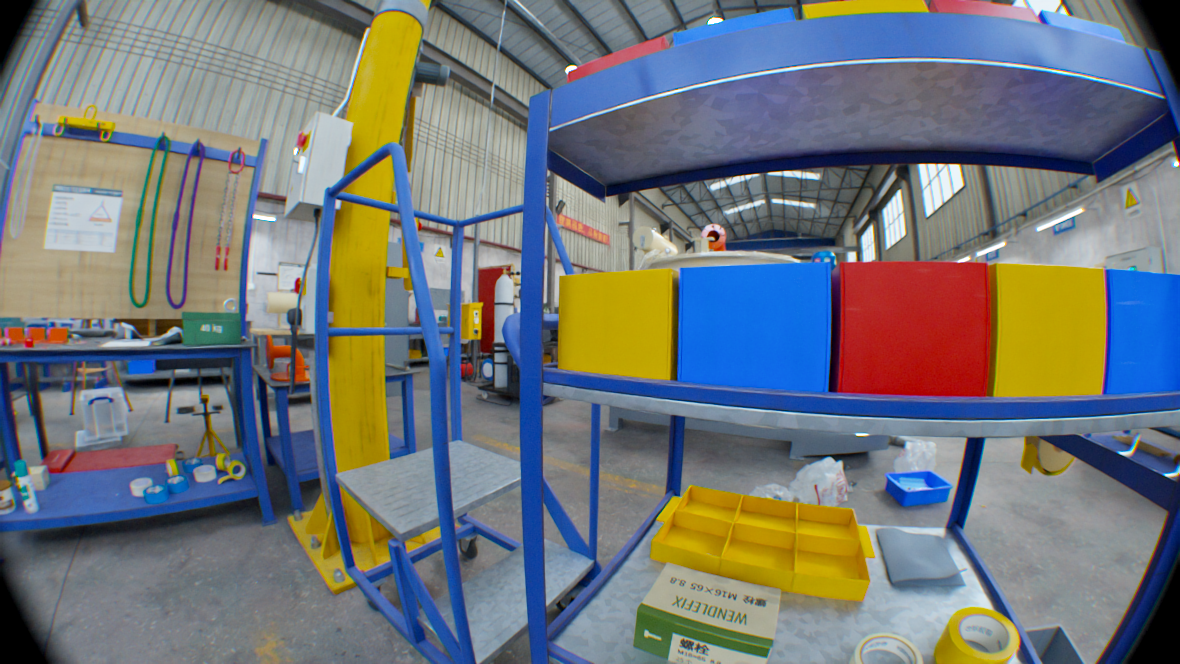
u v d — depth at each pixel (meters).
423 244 6.650
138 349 0.651
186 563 0.614
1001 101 0.146
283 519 1.114
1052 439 0.221
